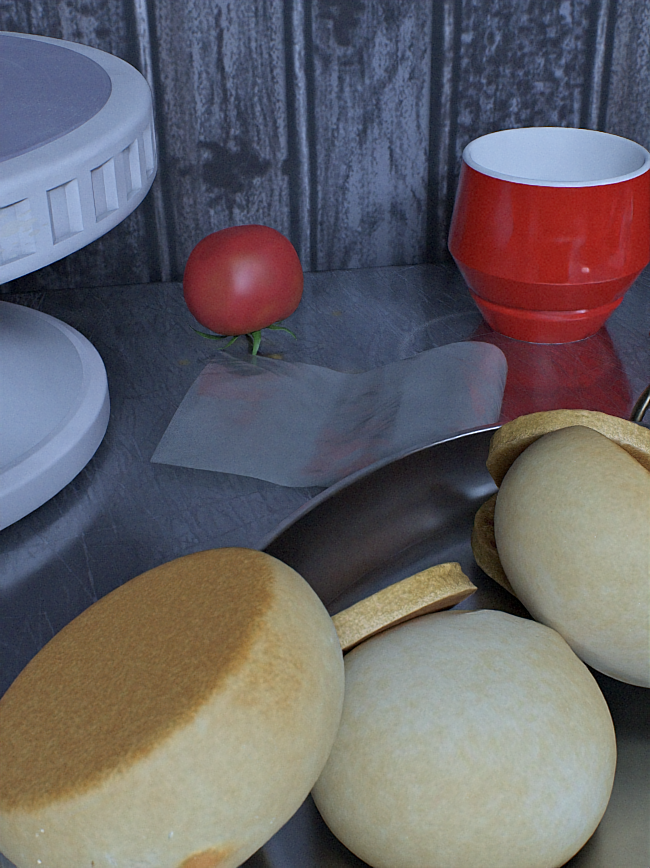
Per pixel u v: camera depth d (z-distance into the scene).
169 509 0.519
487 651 0.351
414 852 0.329
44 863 0.262
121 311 0.699
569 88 0.736
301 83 0.709
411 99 0.723
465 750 0.327
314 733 0.273
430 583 0.376
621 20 0.720
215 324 0.622
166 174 0.726
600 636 0.371
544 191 0.594
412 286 0.724
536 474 0.379
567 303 0.623
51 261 0.432
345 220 0.755
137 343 0.661
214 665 0.268
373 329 0.672
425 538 0.486
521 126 0.743
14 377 0.545
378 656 0.355
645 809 0.369
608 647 0.374
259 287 0.610
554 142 0.675
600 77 0.736
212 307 0.615
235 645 0.271
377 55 0.707
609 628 0.367
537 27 0.714
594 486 0.365
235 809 0.259
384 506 0.478
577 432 0.387
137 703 0.272
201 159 0.724
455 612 0.379
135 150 0.474
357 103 0.719
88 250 0.744
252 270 0.608
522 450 0.439
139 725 0.263
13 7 0.667
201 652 0.276
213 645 0.276
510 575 0.395
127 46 0.685
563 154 0.676
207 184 0.732
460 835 0.325
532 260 0.609
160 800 0.253
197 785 0.255
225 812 0.258
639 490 0.361
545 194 0.595
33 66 0.537
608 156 0.662
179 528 0.506
